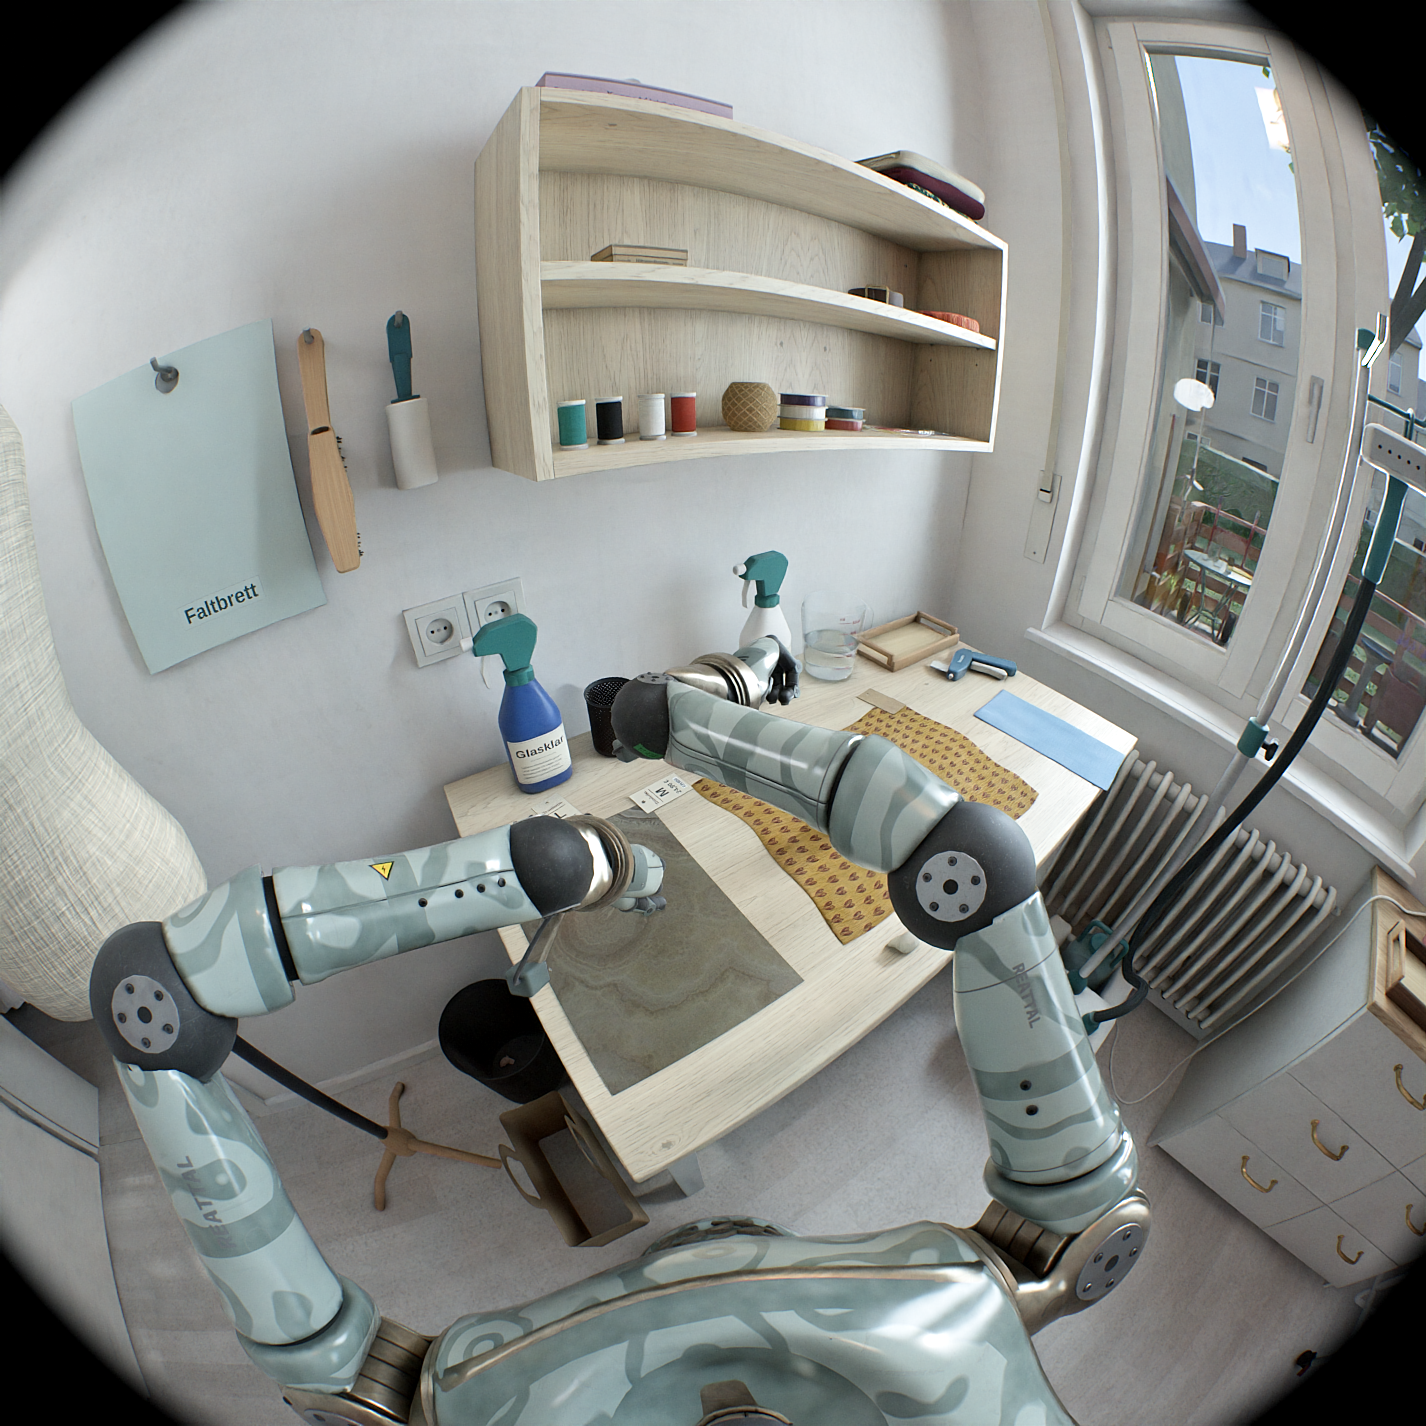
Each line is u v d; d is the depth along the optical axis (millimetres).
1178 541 2709
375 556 568
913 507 1102
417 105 271
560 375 578
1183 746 911
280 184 249
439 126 306
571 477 670
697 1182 730
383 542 566
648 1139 375
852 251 679
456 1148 865
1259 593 730
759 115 468
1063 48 322
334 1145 794
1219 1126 551
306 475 467
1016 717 894
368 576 574
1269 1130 439
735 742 287
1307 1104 376
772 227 594
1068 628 1186
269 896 164
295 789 626
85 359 207
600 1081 421
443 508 592
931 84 509
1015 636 1234
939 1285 120
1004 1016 184
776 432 659
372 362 447
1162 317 663
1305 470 542
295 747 603
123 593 359
